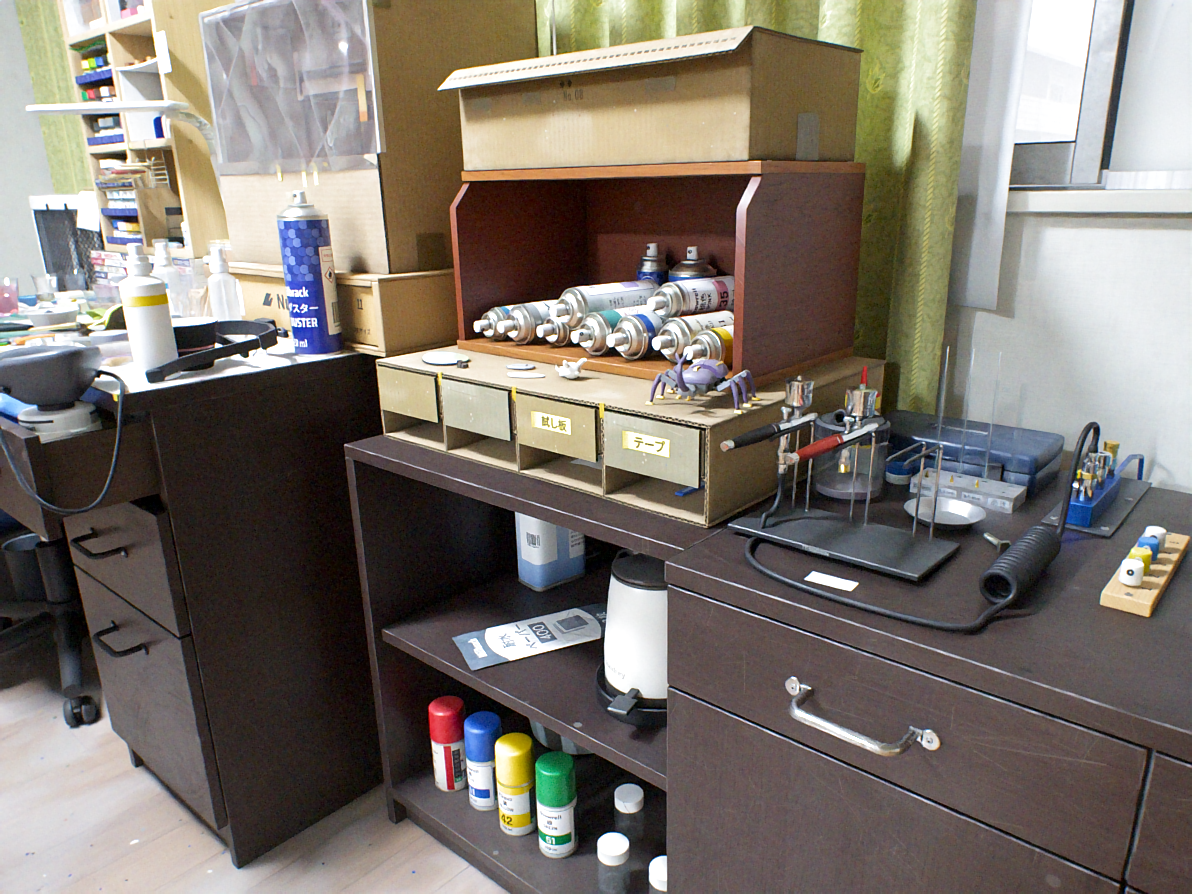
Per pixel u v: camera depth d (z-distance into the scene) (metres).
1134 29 1.024
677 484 0.945
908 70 1.078
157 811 1.349
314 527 1.216
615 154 0.969
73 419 0.991
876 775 0.677
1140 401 1.036
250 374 1.098
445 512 1.265
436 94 1.176
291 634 1.221
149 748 1.308
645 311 1.087
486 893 1.180
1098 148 1.073
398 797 1.281
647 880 1.108
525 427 0.963
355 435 1.237
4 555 1.880
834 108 0.970
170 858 1.253
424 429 1.176
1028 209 1.045
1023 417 1.129
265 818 1.247
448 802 1.256
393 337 1.173
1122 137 1.059
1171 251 0.979
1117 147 1.065
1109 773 0.553
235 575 1.139
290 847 1.270
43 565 1.683
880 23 1.071
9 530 1.449
